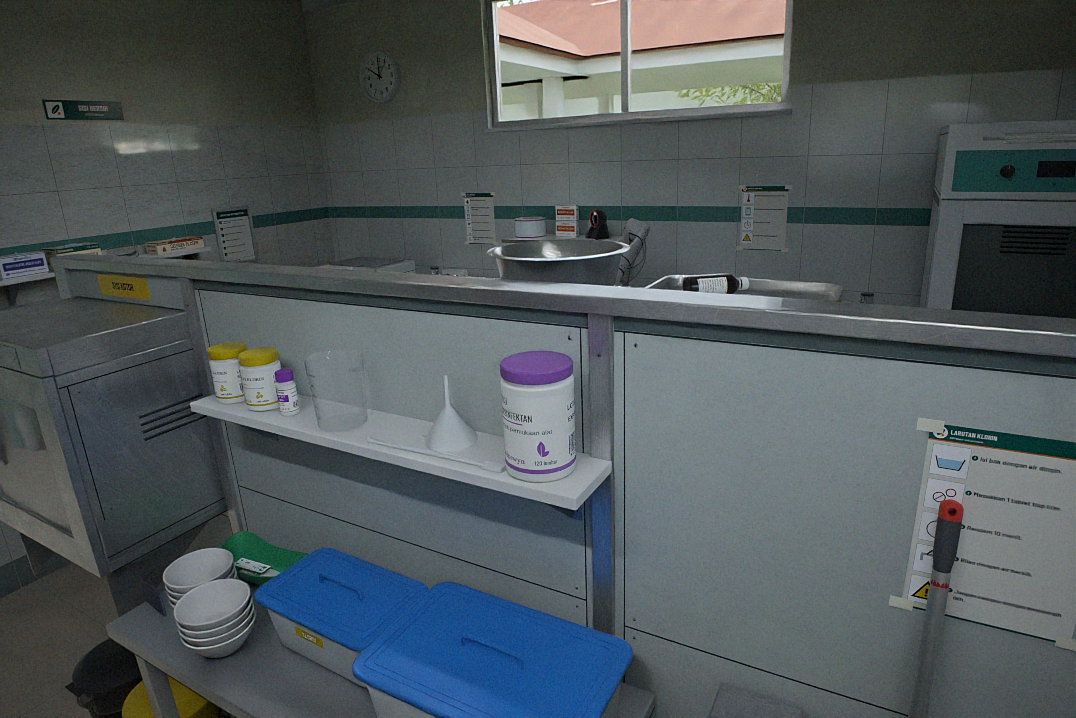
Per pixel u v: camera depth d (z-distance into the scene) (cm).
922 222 267.2
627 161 323.1
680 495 106.7
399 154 392.0
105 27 299.2
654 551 112.5
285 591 132.1
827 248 288.6
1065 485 78.6
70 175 294.3
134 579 161.5
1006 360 78.3
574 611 125.8
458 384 124.0
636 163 321.1
